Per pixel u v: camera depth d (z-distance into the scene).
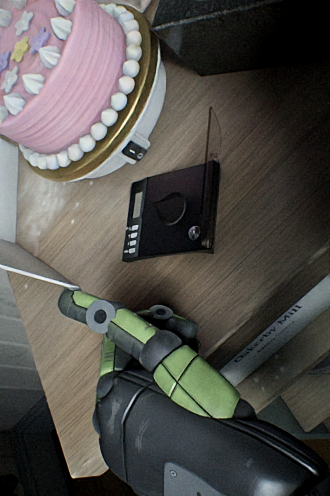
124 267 0.467
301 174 0.371
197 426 0.203
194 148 0.451
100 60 0.427
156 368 0.222
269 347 0.621
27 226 0.597
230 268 0.389
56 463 1.684
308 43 0.369
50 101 0.418
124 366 0.235
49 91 0.411
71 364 0.477
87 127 0.452
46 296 0.533
